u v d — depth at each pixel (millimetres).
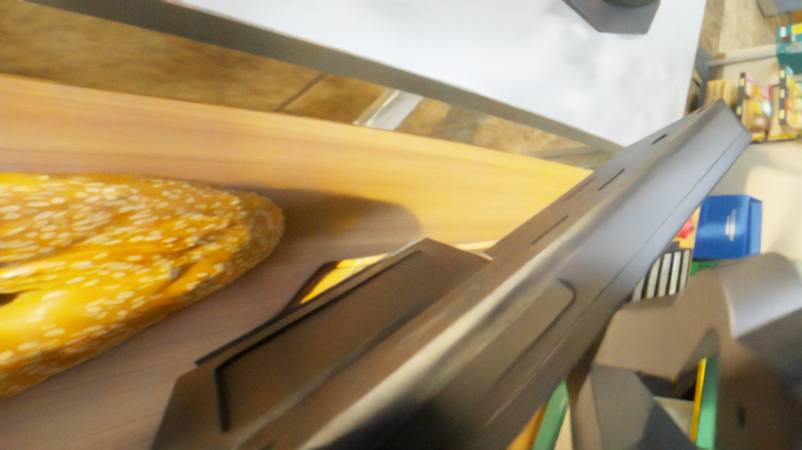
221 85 724
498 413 61
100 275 165
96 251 164
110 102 179
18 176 160
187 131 188
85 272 163
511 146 1078
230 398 96
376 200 225
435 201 246
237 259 181
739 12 3562
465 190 260
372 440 54
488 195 272
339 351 96
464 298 76
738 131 122
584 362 78
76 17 665
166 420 95
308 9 206
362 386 62
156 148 183
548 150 542
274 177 201
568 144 1263
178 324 186
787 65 2078
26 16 647
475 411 60
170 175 185
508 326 63
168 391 186
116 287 166
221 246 177
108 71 671
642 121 435
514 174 290
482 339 61
